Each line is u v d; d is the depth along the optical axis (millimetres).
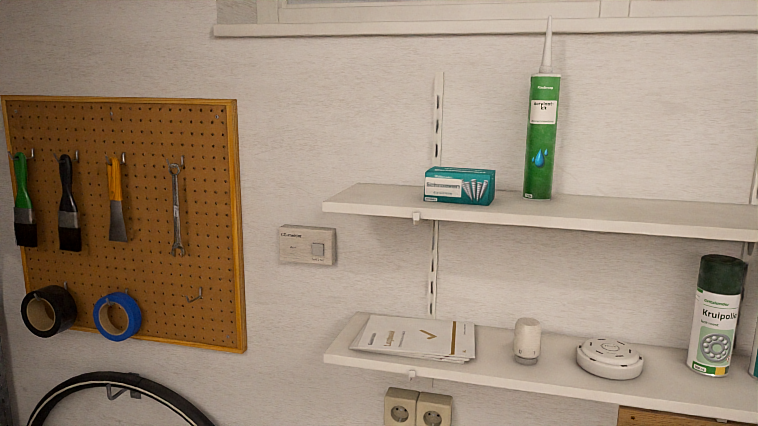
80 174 1315
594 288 1090
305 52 1140
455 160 1108
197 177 1237
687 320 1058
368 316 1188
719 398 888
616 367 932
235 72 1188
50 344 1479
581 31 986
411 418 1201
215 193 1234
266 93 1180
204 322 1312
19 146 1343
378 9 1263
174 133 1229
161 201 1273
